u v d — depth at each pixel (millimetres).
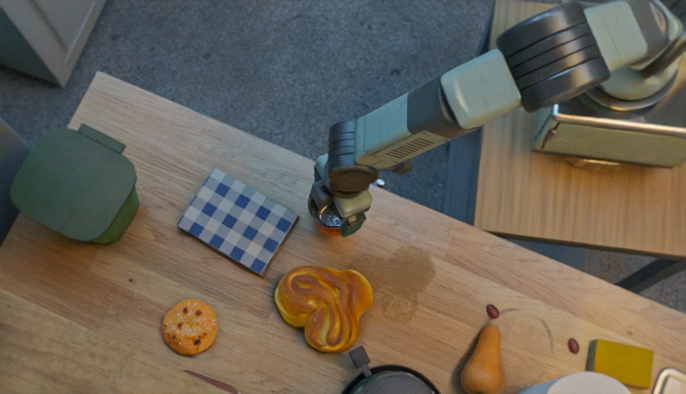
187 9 2597
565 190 1591
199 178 1509
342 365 1426
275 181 1508
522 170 1601
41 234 1483
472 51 2562
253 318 1446
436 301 1453
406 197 2446
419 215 1492
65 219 1335
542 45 925
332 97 2524
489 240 1481
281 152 1521
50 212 1338
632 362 1400
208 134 1530
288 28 2581
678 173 1600
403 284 1461
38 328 992
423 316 1447
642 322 1445
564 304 1452
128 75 2541
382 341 1436
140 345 1434
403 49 2564
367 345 1434
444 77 1002
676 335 1439
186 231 1479
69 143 1367
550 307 1451
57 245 1478
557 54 923
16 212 1584
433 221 1489
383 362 1427
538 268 1468
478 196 1588
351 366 1425
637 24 1080
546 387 1175
